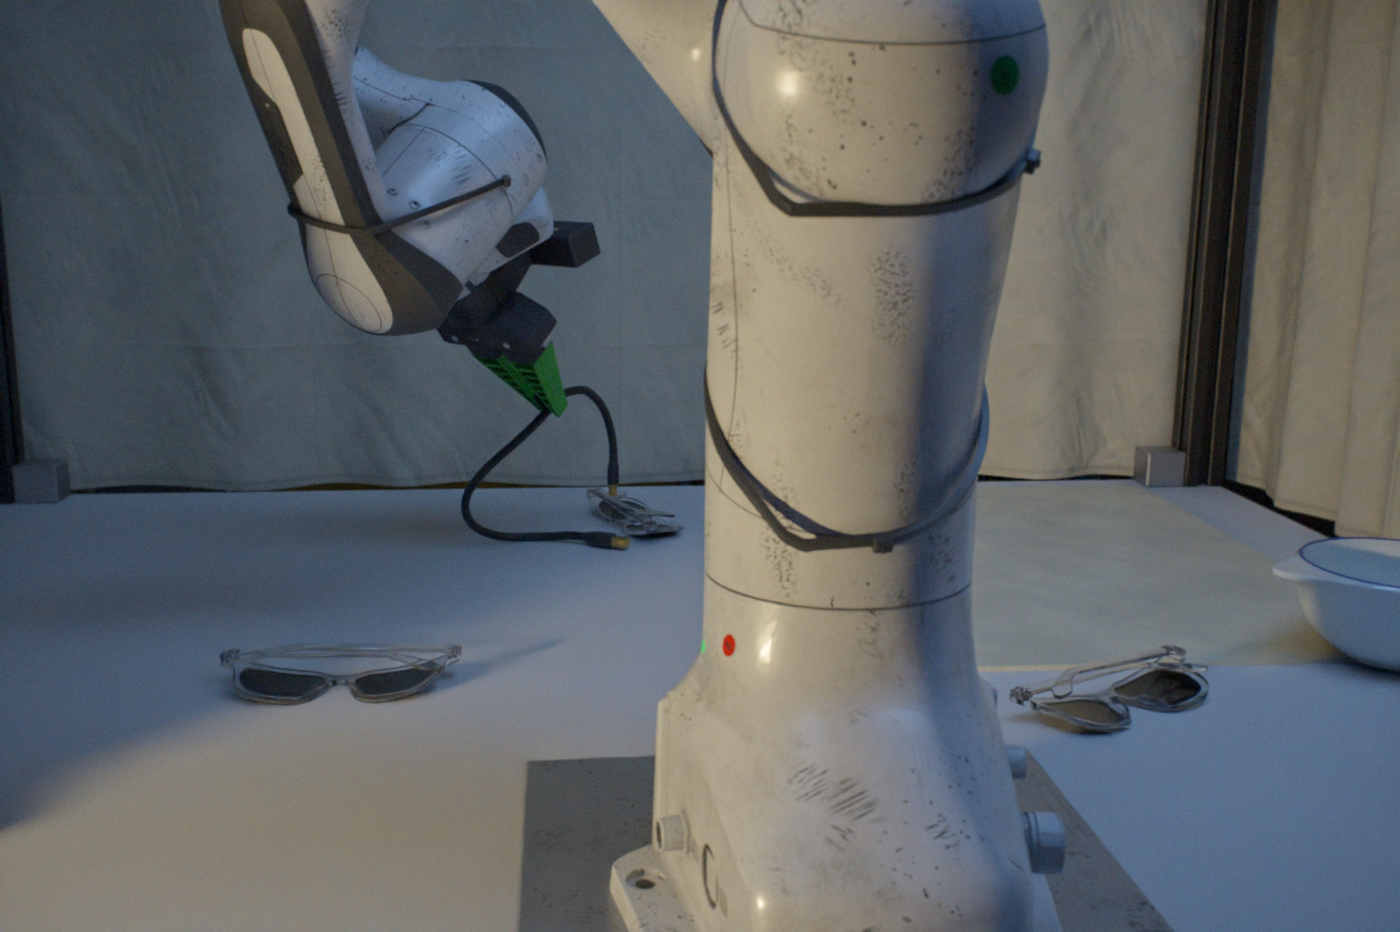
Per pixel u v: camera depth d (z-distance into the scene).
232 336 1.306
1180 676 0.836
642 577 1.061
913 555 0.509
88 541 1.149
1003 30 0.403
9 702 0.801
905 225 0.431
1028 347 1.397
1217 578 1.061
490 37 1.290
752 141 0.432
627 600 1.004
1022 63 0.408
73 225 1.292
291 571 1.068
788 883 0.462
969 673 0.531
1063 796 0.671
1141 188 1.382
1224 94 1.310
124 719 0.778
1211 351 1.371
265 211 1.294
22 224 1.277
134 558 1.100
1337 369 1.239
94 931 0.561
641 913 0.544
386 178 0.826
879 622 0.510
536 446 1.367
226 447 1.329
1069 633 0.930
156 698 0.809
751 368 0.498
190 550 1.125
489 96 0.863
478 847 0.634
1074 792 0.697
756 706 0.513
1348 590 0.844
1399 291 1.132
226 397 1.318
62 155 1.277
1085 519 1.241
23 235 1.279
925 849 0.469
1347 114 1.203
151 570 1.068
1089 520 1.237
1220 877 0.613
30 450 1.318
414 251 0.813
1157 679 0.838
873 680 0.508
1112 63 1.357
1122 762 0.733
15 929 0.562
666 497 1.325
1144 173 1.379
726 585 0.533
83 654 0.881
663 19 0.527
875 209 0.421
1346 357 1.230
